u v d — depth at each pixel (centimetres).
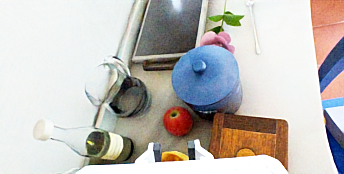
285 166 28.6
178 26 56.6
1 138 33.2
